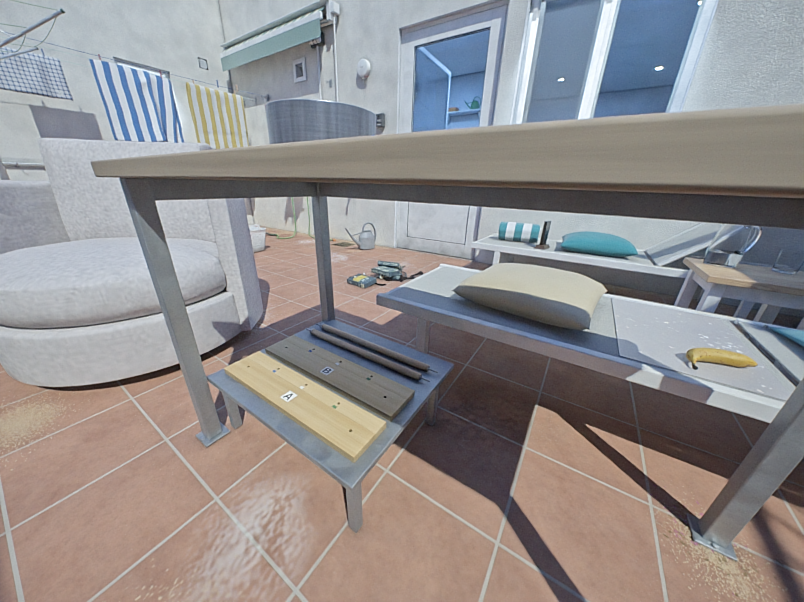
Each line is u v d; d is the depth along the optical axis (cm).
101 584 52.6
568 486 73.2
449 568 56.7
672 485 73.9
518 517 66.0
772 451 50.9
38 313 84.8
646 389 109.9
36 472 72.3
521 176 14.5
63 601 50.2
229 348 129.3
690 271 138.4
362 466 55.5
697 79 173.2
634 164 12.0
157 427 87.0
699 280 128.9
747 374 66.9
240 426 88.4
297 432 62.6
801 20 146.8
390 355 89.7
